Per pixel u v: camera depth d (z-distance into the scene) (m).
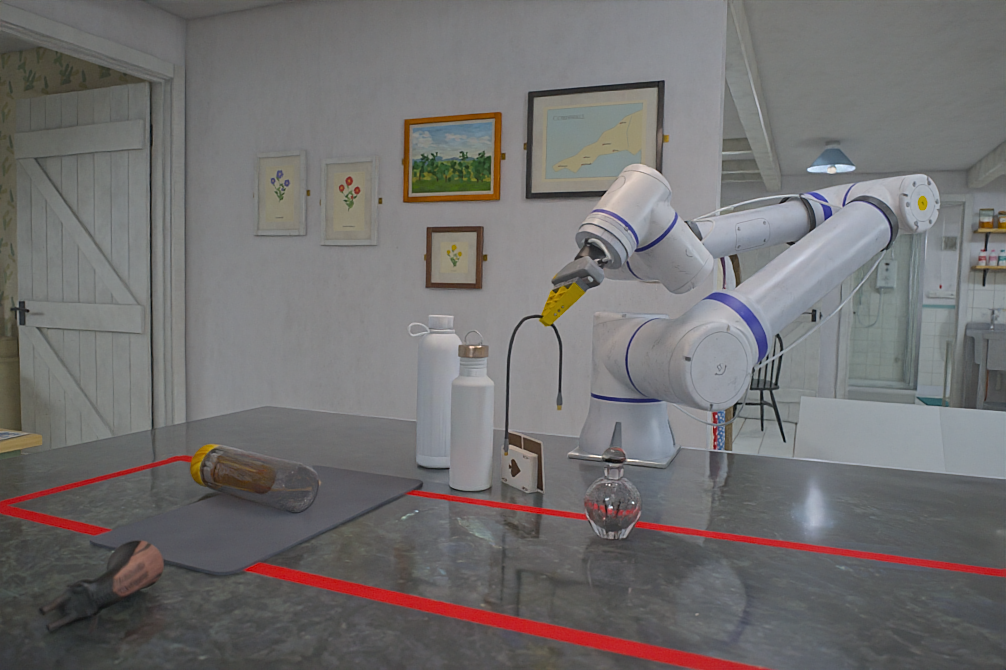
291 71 2.838
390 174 2.691
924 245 7.750
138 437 1.556
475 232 2.558
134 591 0.733
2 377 3.444
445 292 2.629
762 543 0.982
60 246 3.253
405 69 2.643
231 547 0.909
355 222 2.747
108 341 3.164
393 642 0.684
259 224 2.924
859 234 1.418
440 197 2.594
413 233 2.667
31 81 3.429
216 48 2.978
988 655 0.676
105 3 2.684
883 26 2.913
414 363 2.695
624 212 1.210
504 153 2.509
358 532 0.991
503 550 0.937
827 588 0.832
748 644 0.695
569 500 1.169
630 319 1.426
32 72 3.423
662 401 1.464
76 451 1.412
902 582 0.853
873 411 2.135
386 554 0.912
